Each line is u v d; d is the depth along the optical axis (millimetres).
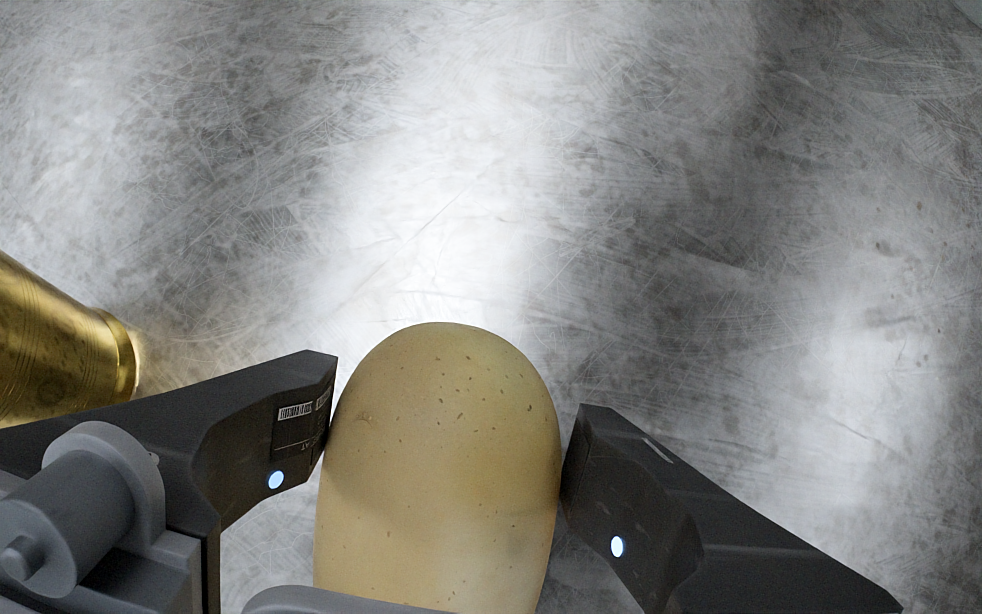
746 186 207
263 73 212
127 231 188
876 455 176
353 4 226
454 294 187
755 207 204
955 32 252
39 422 71
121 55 214
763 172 209
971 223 210
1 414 113
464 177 201
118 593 50
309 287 185
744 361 185
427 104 210
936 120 228
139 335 176
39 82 209
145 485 56
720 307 190
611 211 200
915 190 213
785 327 189
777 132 216
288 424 112
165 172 196
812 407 180
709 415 178
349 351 179
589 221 198
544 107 212
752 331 188
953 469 174
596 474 121
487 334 141
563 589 159
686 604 68
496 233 195
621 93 217
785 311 191
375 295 186
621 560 111
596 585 160
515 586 117
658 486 104
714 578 74
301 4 225
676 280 193
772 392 182
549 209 199
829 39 238
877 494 171
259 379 112
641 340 185
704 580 74
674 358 184
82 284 181
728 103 219
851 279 197
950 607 157
